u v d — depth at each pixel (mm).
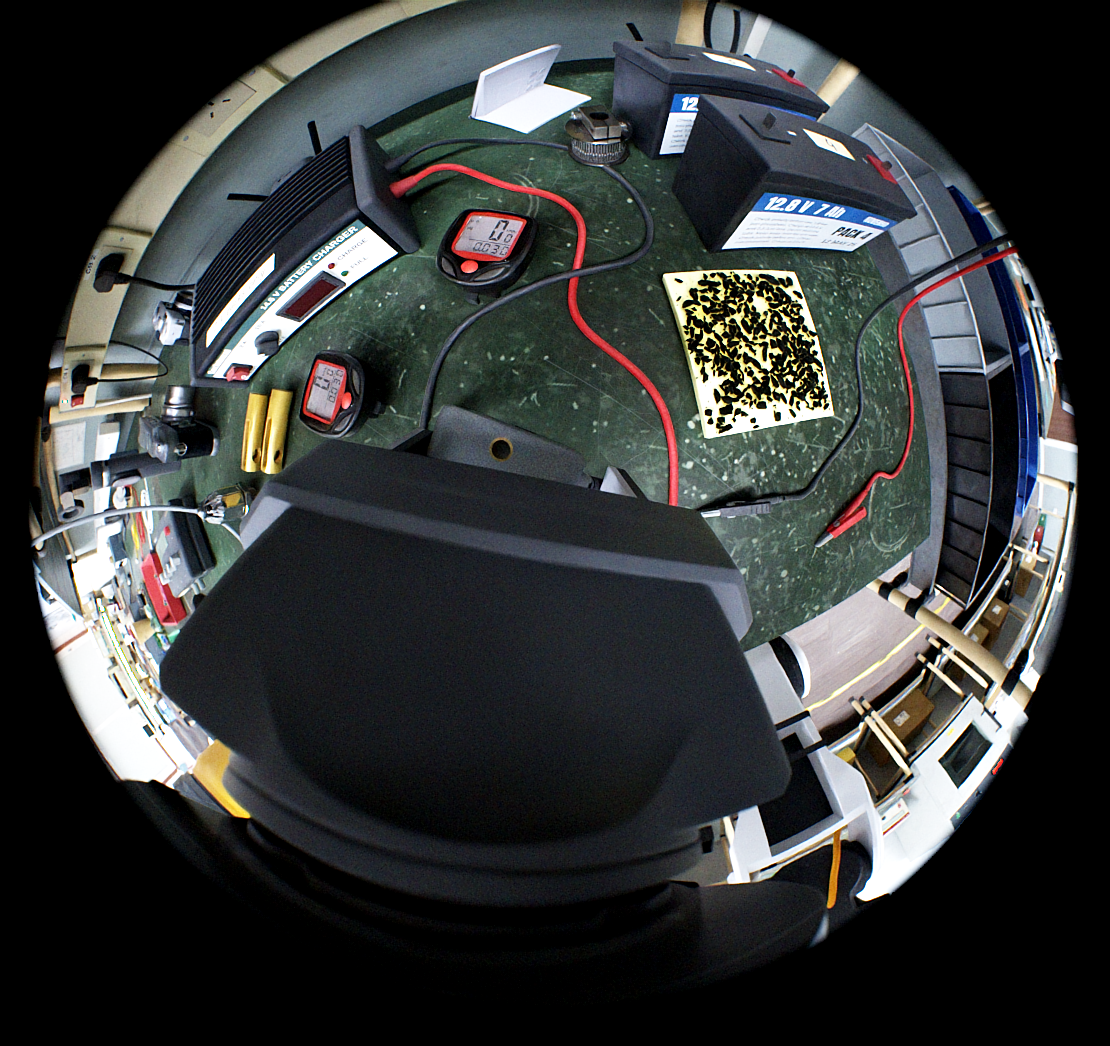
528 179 153
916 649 934
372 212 111
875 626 937
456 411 105
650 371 173
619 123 104
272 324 148
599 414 180
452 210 161
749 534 184
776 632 194
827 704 1028
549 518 56
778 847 123
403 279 173
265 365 192
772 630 194
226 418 205
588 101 128
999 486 191
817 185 65
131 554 324
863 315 145
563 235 161
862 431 163
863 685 997
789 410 161
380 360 184
